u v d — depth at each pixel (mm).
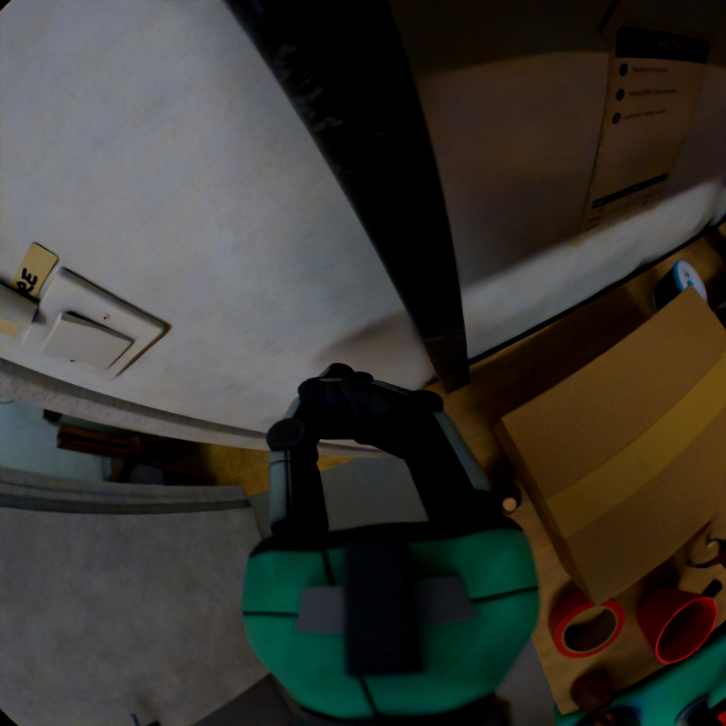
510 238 226
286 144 108
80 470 1107
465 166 150
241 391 296
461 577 56
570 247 268
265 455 1498
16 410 825
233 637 778
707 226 345
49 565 362
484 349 451
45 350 113
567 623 221
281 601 56
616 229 261
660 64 68
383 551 52
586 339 386
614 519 198
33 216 67
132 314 144
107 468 1180
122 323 144
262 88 80
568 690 186
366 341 299
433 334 238
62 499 541
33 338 109
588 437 237
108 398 204
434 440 102
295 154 115
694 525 155
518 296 329
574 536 208
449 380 371
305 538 74
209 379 253
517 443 260
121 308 136
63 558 420
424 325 219
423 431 107
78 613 346
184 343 198
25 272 83
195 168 100
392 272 154
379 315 266
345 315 248
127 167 82
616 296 387
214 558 987
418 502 1179
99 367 158
